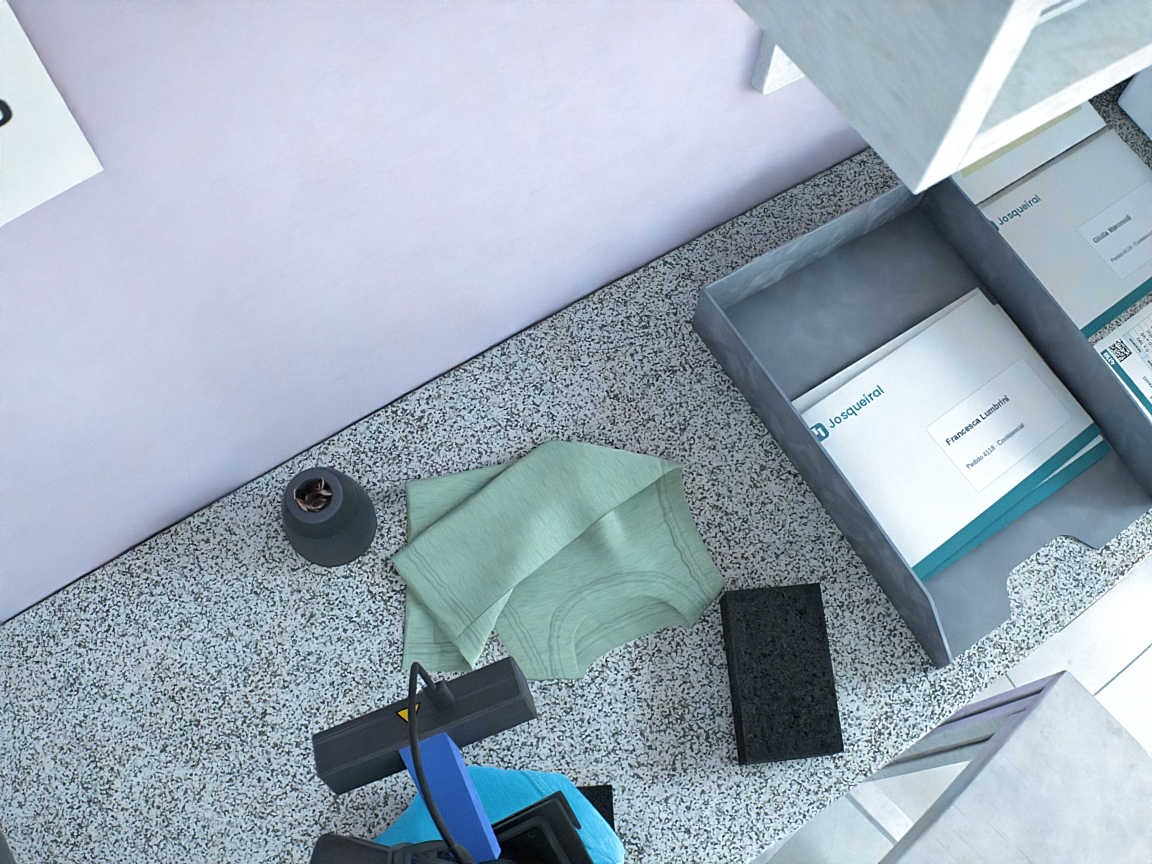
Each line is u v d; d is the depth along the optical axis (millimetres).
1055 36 284
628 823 728
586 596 789
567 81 620
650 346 873
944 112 249
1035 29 285
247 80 473
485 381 857
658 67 661
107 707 746
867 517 758
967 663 778
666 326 880
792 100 802
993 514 811
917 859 728
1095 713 771
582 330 877
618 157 730
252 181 535
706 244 912
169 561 791
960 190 867
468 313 801
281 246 597
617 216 805
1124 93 971
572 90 631
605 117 677
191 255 556
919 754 1090
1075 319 893
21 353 535
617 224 816
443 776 555
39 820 711
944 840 733
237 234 565
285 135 521
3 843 1164
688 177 816
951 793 773
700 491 826
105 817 715
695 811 733
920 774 1555
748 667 742
